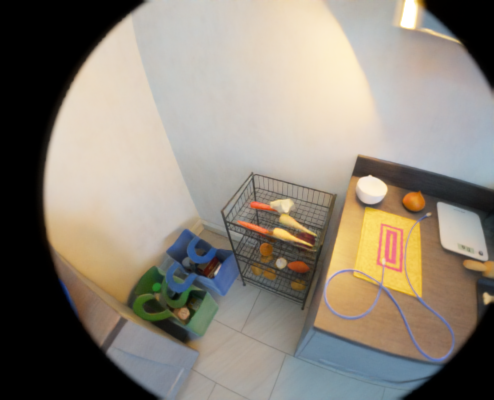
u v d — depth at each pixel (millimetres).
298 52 640
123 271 1095
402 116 649
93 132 774
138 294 1072
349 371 878
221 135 1006
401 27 489
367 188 776
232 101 856
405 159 741
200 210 1606
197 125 1021
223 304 1325
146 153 1068
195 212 1625
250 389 988
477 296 475
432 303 486
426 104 595
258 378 1029
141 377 591
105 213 923
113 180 925
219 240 1685
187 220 1556
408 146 706
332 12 529
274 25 607
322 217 1126
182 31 716
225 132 984
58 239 711
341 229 662
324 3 520
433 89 560
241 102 844
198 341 1157
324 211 1008
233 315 1277
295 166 962
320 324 464
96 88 723
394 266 563
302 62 657
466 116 563
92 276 907
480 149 603
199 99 909
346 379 1018
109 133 845
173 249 1329
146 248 1232
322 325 462
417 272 547
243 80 775
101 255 943
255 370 1059
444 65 505
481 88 490
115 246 1015
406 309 480
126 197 1018
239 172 1137
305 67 664
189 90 895
